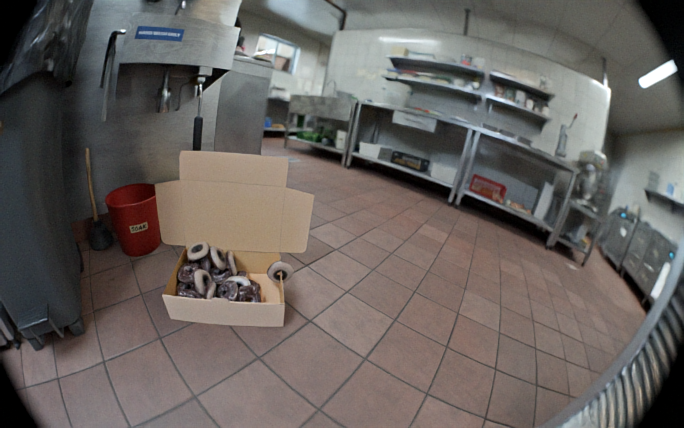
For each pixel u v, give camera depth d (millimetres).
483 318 763
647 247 814
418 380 505
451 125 2227
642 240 954
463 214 2095
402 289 889
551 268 1291
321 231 1228
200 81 629
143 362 352
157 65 645
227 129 1261
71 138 438
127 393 252
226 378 420
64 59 145
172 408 288
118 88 551
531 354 561
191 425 271
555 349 558
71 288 288
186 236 679
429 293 888
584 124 1481
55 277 224
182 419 275
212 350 477
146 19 335
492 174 2427
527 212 1837
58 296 227
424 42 2462
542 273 1199
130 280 567
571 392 332
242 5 2878
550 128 1818
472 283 996
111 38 300
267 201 712
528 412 337
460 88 2164
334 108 2772
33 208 156
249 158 640
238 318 566
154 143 811
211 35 545
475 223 1912
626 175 1896
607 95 1091
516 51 1779
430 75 2373
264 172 671
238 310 554
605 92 1100
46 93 131
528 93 1869
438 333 682
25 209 130
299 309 700
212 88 939
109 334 358
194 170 606
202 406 328
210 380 397
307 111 3033
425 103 2724
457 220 1878
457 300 861
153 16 347
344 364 538
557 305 850
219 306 533
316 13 3285
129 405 229
